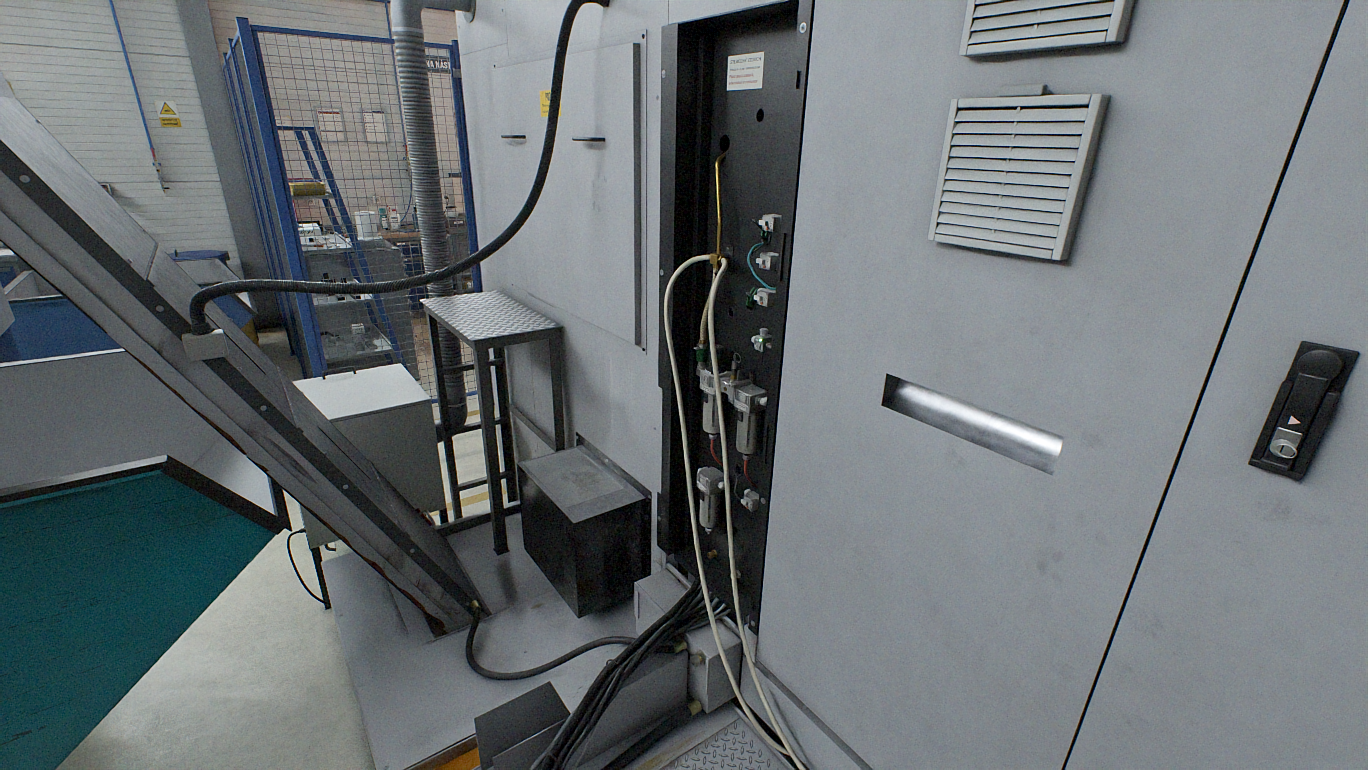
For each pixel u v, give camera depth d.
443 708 1.757
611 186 1.736
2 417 1.820
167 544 1.381
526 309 2.428
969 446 1.030
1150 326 0.789
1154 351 0.791
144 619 1.402
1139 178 0.767
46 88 4.853
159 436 2.056
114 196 5.274
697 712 1.715
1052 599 0.968
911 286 1.057
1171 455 0.799
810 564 1.416
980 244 0.920
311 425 1.798
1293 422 0.683
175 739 1.977
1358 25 0.600
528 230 2.272
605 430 2.146
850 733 1.423
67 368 1.869
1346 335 0.650
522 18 2.019
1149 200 0.763
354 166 6.222
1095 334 0.842
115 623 1.372
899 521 1.182
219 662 2.265
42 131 1.493
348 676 2.220
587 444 2.290
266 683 2.184
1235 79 0.678
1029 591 0.996
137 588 1.375
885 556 1.228
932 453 1.091
